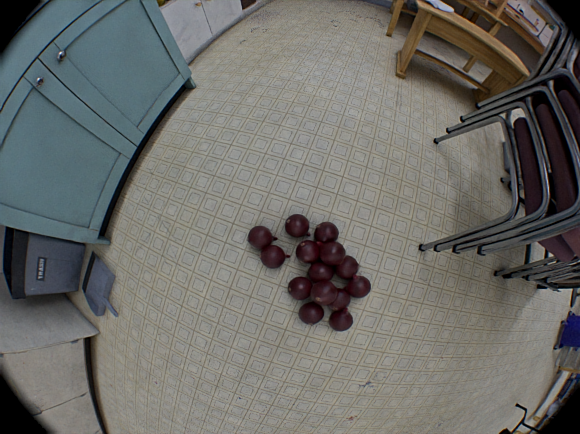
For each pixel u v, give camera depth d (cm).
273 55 89.8
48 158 29.4
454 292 61.9
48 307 41.6
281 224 69.2
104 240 64.2
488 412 38.1
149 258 66.8
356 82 83.9
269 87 83.3
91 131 42.2
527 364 43.8
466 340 56.3
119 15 23.9
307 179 72.6
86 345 52.6
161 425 46.2
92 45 24.0
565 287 35.7
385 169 73.2
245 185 72.4
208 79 86.5
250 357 58.8
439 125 78.6
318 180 72.4
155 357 57.4
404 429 45.9
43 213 31.7
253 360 58.5
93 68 30.3
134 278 65.0
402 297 62.7
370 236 67.8
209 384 55.5
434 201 70.2
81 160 43.0
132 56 41.6
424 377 53.8
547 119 18.3
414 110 80.3
